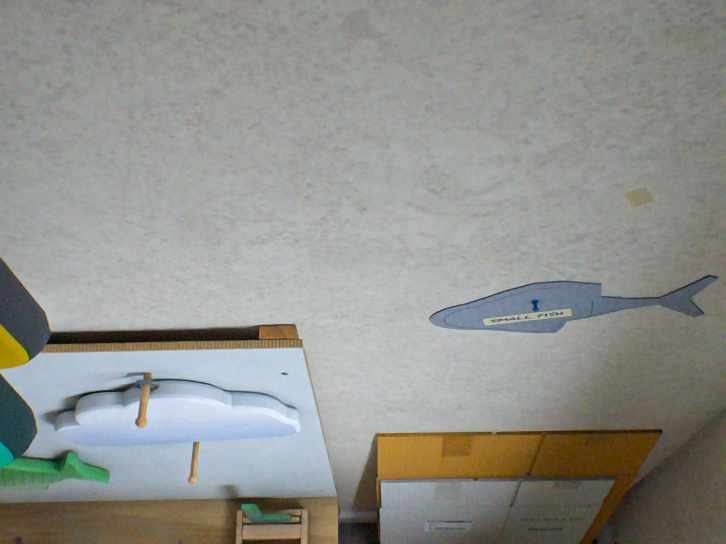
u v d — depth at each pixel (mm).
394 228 841
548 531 1915
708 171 754
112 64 620
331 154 725
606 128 695
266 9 571
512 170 749
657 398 1336
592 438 1505
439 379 1249
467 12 575
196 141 706
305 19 580
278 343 1046
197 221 826
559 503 1763
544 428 1484
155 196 784
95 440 1299
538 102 663
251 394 1185
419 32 592
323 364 1188
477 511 1804
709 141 713
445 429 1486
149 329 1069
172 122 683
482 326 1063
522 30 591
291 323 1056
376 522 2202
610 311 1024
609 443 1525
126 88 644
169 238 856
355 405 1359
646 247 882
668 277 946
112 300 990
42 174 750
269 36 595
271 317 1038
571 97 658
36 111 669
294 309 1017
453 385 1274
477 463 1603
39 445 1435
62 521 1834
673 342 1122
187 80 636
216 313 1026
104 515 1836
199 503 1839
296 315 1033
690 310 1023
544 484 1673
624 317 1046
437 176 757
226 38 596
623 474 1650
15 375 1122
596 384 1273
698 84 646
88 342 1107
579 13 577
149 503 1843
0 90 646
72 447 1449
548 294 979
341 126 689
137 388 1143
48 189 772
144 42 599
